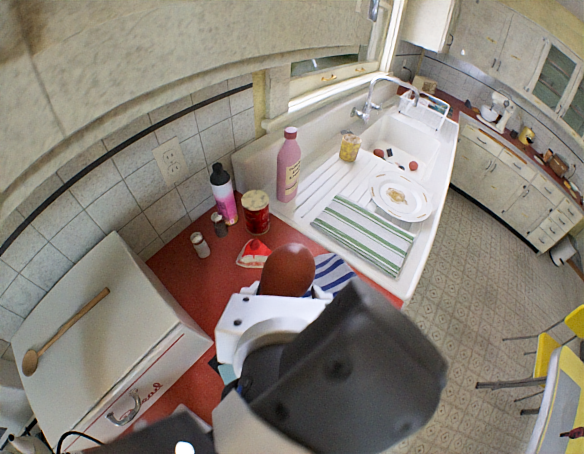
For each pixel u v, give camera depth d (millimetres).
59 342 242
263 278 237
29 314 254
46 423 141
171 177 501
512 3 595
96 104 89
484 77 1496
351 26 226
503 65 1119
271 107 633
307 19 169
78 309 286
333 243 642
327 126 890
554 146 1244
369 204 742
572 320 569
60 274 343
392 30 1006
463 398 972
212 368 423
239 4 113
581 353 776
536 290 1414
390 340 51
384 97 1313
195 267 572
